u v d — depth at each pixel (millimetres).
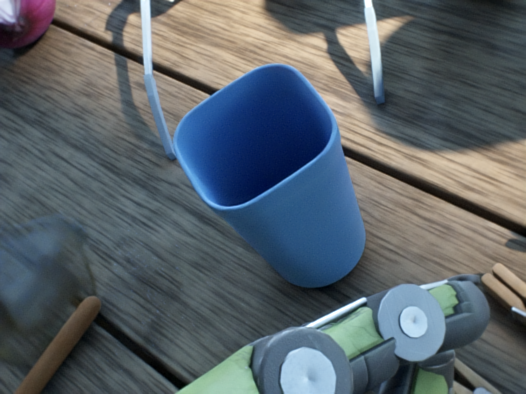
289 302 390
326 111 314
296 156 382
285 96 351
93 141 503
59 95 540
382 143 422
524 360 335
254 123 360
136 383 396
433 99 425
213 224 433
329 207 332
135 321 417
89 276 443
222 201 356
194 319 404
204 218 437
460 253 372
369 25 436
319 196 322
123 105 511
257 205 305
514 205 375
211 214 437
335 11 488
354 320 180
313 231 338
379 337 177
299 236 336
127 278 434
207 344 394
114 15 566
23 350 433
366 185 411
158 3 555
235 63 494
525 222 368
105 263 445
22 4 537
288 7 505
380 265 383
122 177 476
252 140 366
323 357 166
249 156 371
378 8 476
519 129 396
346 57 464
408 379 187
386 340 176
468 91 420
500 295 343
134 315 419
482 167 392
